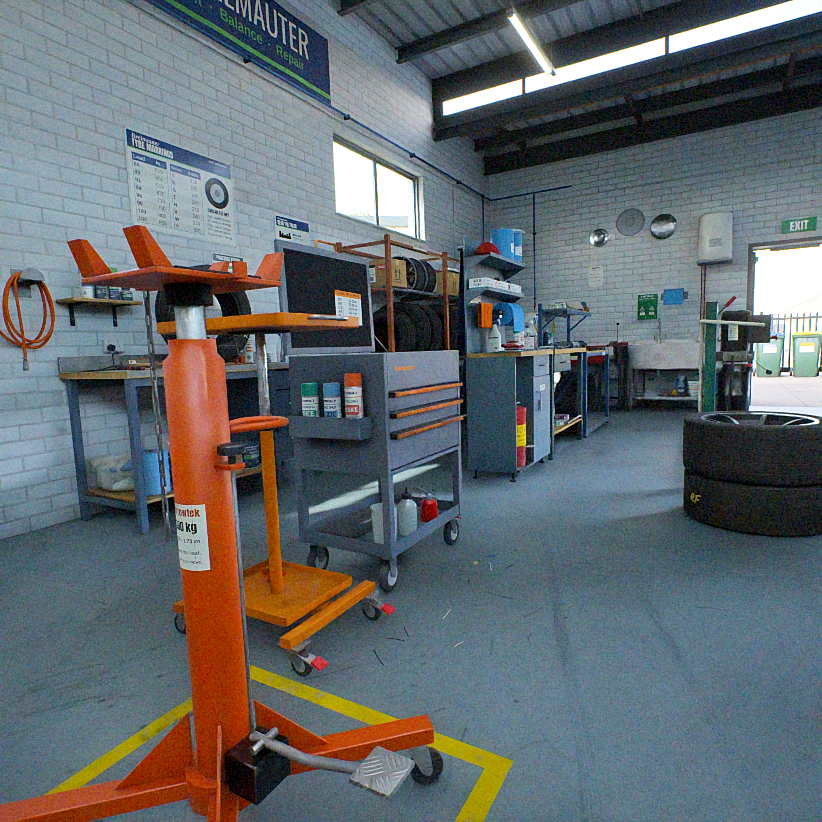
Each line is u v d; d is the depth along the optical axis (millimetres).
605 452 4669
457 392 2509
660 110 7306
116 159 3403
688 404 7550
